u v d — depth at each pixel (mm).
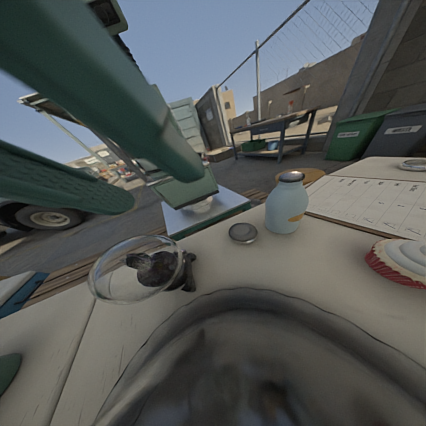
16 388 144
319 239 194
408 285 125
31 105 3150
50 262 1508
